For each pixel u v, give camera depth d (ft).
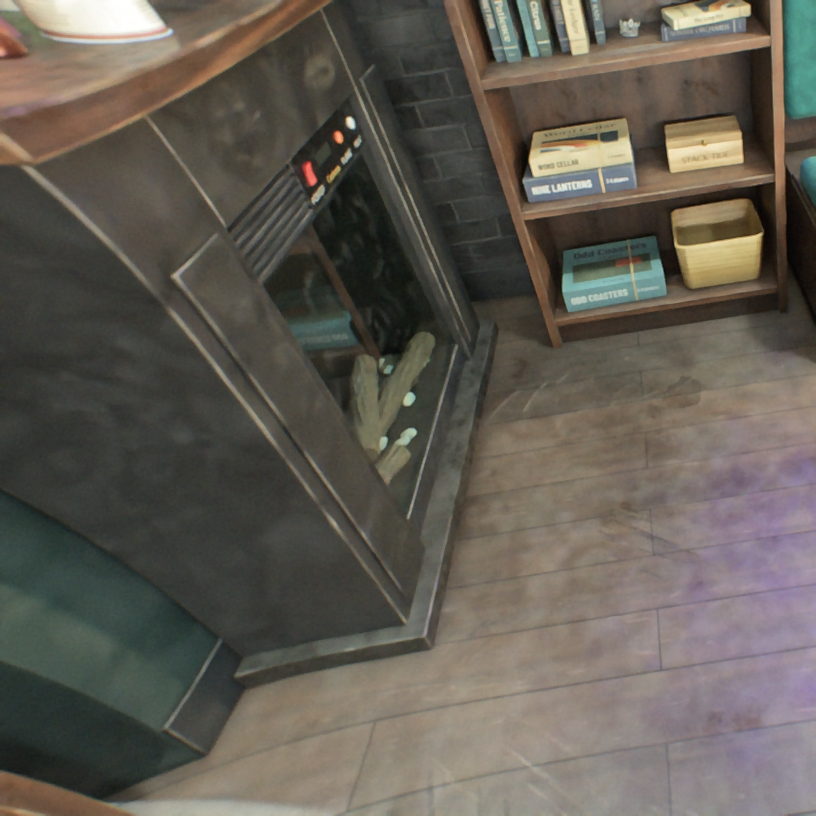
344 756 3.885
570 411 5.840
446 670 4.166
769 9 4.884
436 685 4.102
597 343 6.557
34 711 3.494
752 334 6.375
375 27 5.666
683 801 3.482
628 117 6.260
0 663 3.250
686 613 4.259
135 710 3.694
